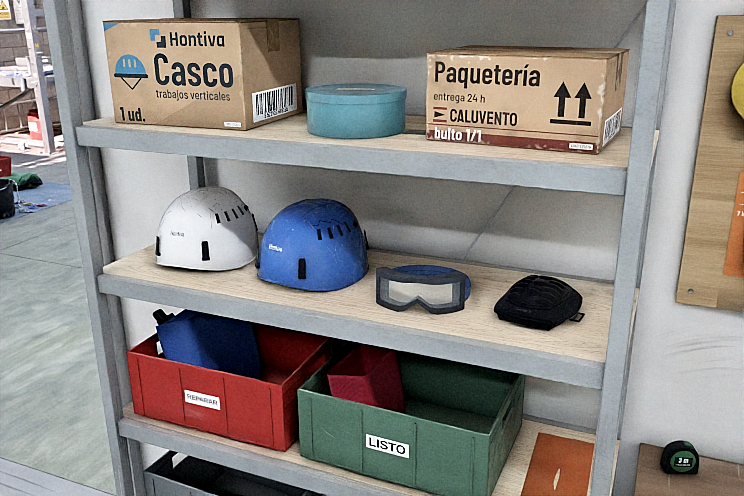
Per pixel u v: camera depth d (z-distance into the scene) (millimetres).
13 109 10668
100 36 1838
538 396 1647
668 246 1428
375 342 1267
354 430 1393
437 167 1118
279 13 1615
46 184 7436
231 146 1263
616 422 1119
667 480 1432
